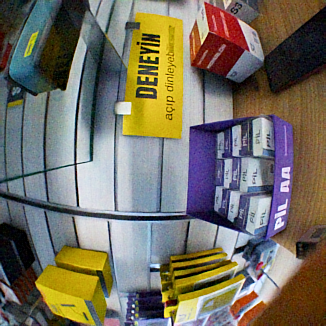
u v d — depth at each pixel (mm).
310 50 58
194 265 241
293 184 116
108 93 218
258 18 128
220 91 252
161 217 273
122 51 211
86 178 229
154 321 194
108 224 250
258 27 137
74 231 235
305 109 91
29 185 204
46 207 223
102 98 217
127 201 246
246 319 209
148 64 218
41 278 124
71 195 227
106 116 223
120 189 242
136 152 239
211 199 223
